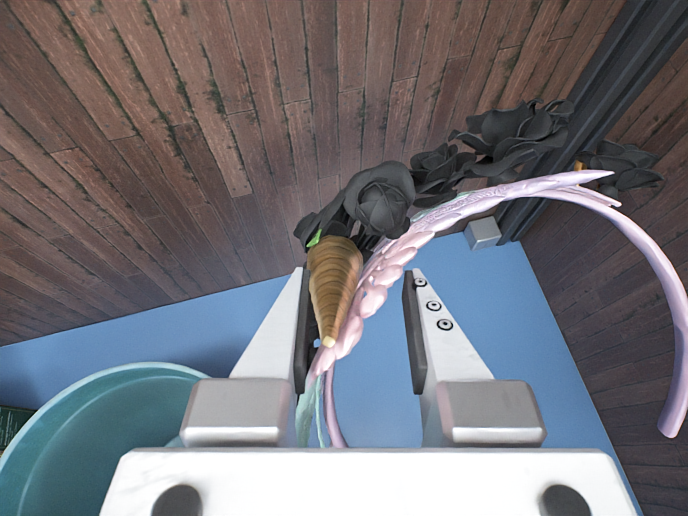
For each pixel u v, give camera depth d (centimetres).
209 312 50.6
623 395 42.3
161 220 35.6
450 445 7.7
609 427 45.7
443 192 15.5
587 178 10.0
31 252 34.7
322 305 9.1
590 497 6.0
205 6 20.9
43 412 30.8
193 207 35.1
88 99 23.7
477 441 7.6
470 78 30.3
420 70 28.4
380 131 32.9
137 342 49.2
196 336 49.6
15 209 29.9
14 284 38.2
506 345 49.6
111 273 41.0
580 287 44.7
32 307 42.8
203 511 5.8
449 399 8.0
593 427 46.6
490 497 6.0
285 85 26.5
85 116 24.7
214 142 29.2
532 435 7.6
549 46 29.6
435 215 13.7
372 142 33.8
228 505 5.9
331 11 22.9
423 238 10.9
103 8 19.8
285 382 8.2
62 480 35.1
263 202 37.2
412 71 28.3
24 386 47.4
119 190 31.0
